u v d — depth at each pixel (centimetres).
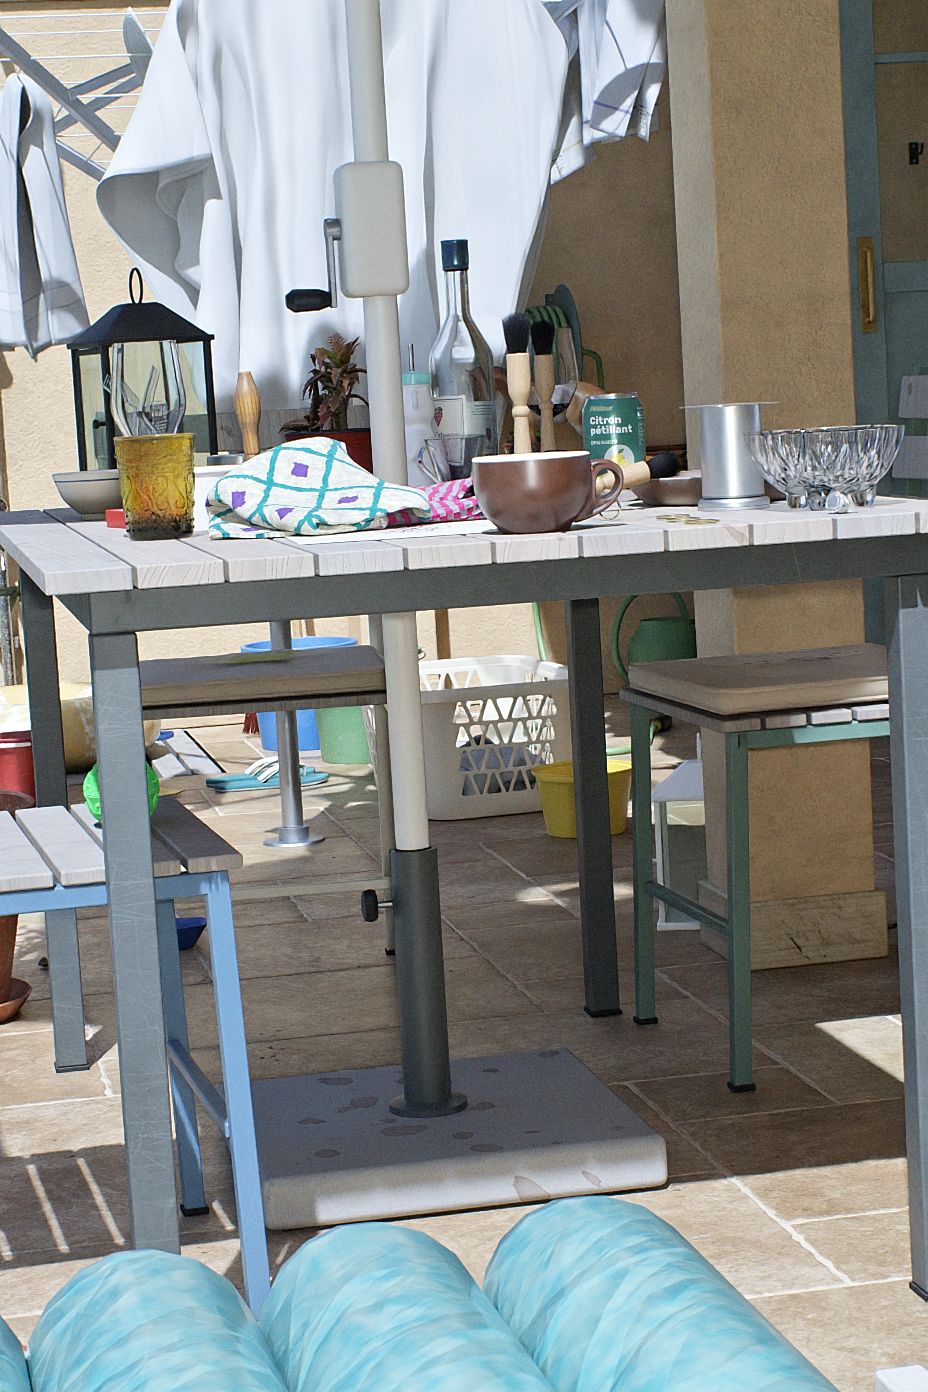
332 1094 326.1
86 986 423.9
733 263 398.0
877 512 251.2
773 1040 365.7
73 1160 327.4
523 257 473.5
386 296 306.0
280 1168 296.4
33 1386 129.4
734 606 403.0
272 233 465.4
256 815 584.5
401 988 314.7
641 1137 300.8
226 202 462.1
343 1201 294.0
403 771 311.7
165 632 739.3
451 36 472.0
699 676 352.3
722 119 395.6
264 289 463.4
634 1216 136.9
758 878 407.7
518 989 404.9
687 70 403.9
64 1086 362.9
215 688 383.6
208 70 461.1
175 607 241.3
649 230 755.4
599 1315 125.0
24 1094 359.9
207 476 287.4
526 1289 133.1
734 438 267.7
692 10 399.2
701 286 405.5
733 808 337.2
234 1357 121.4
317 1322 128.0
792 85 397.2
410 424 321.1
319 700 385.0
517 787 568.2
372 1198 294.6
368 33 302.8
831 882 410.1
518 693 557.7
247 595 242.5
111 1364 121.1
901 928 260.7
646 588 249.7
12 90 502.1
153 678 386.5
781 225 398.9
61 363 727.0
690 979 404.8
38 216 506.1
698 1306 122.6
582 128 539.3
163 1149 245.7
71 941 369.0
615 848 518.8
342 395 324.7
